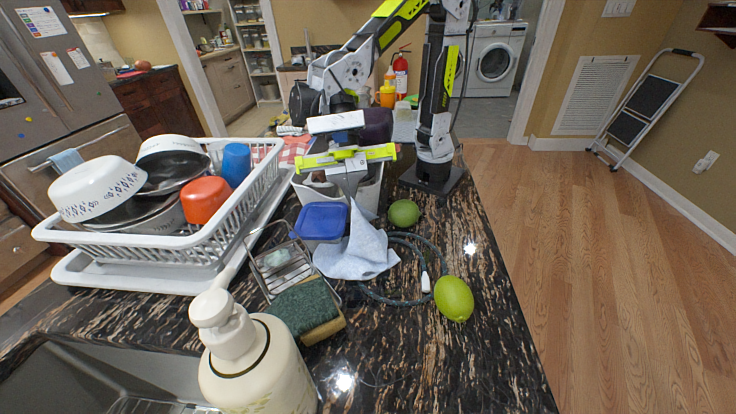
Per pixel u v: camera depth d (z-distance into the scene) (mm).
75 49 1794
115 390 579
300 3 2359
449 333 407
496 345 389
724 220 1667
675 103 1997
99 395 547
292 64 2354
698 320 1294
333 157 482
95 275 496
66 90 1755
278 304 418
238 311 217
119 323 448
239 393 215
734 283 1441
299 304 403
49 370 467
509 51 3789
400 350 391
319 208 560
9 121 1495
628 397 1068
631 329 1281
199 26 3906
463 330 410
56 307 479
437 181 706
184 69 2831
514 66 3910
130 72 2481
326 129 415
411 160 847
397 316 434
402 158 861
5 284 1672
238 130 3687
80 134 1845
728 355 1163
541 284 1509
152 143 595
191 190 513
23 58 1541
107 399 563
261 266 508
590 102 2445
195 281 506
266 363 227
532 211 2012
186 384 522
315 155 493
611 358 1186
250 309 458
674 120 2002
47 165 1621
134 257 505
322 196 571
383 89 1194
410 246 548
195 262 502
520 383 349
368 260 517
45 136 1657
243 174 623
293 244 549
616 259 1617
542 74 2462
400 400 342
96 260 541
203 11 3613
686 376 1112
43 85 1637
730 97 1650
